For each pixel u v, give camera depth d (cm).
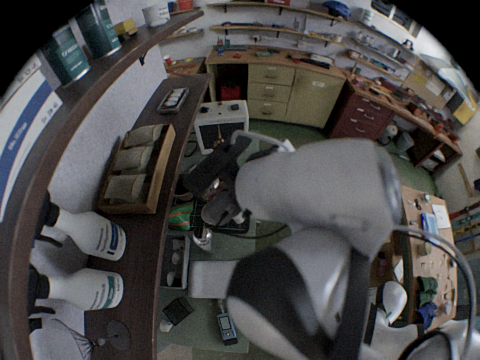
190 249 73.9
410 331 23.5
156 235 37.3
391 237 145.8
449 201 161.6
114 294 30.4
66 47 6.6
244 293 12.6
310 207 14.7
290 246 15.1
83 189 32.6
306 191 14.2
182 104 49.1
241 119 65.0
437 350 7.2
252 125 204.2
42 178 8.7
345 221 13.2
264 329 11.6
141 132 37.1
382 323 30.2
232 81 158.9
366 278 12.6
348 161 11.0
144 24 26.3
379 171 9.6
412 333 22.8
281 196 17.2
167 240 74.4
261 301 11.6
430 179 193.1
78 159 28.9
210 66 133.3
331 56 121.8
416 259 83.3
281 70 126.0
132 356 29.8
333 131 182.9
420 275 80.3
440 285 77.1
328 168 12.3
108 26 9.5
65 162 25.1
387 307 32.6
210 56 122.5
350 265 13.6
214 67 148.3
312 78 128.2
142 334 31.4
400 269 135.6
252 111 183.8
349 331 9.6
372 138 175.9
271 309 11.2
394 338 25.1
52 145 8.9
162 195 39.8
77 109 10.3
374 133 166.4
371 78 130.7
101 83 11.9
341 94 148.7
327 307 11.6
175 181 42.1
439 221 90.4
